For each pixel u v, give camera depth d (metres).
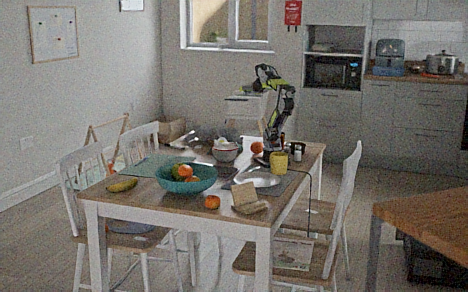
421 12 4.997
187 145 2.908
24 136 4.024
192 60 5.947
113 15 5.025
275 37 5.556
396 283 2.914
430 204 1.456
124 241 2.381
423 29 5.044
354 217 3.817
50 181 4.351
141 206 2.060
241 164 2.574
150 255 3.204
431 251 2.847
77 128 4.657
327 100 4.931
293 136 5.477
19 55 3.888
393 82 4.688
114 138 5.261
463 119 4.567
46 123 4.253
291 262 2.195
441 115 4.620
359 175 4.764
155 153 2.746
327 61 4.913
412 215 1.377
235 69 5.799
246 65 5.744
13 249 3.261
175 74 6.063
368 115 4.837
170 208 2.016
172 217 2.081
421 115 4.678
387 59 4.836
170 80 6.104
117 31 5.119
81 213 3.830
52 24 4.189
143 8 5.512
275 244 2.358
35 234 3.475
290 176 2.392
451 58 4.712
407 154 4.805
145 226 2.536
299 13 5.367
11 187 3.945
